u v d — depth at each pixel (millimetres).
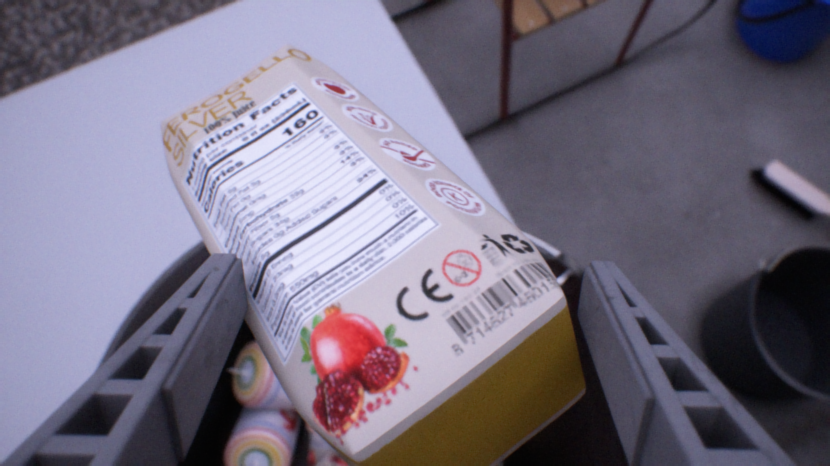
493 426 102
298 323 98
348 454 88
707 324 1425
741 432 72
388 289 97
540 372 100
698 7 1735
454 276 95
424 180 110
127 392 75
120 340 394
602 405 419
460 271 95
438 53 1674
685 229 1538
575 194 1560
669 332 88
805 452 1385
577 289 395
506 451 110
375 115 133
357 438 87
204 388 89
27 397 600
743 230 1540
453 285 95
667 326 90
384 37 729
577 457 450
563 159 1588
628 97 1645
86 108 694
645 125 1622
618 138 1609
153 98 699
